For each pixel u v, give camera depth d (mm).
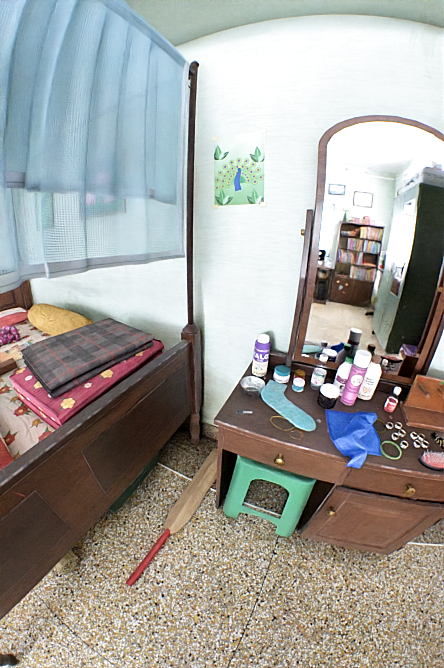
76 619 362
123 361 819
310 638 355
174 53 452
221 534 790
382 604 405
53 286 1580
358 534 581
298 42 446
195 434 1245
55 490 435
